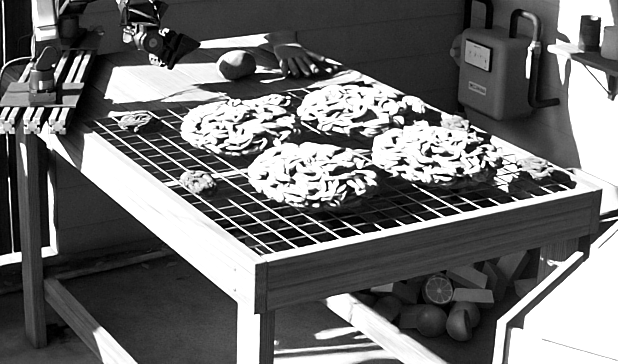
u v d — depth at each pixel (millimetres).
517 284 4388
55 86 3335
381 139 3013
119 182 3043
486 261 4456
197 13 4555
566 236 2956
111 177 3081
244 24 4666
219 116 3076
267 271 2546
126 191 3014
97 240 4640
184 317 4177
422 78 5167
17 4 4215
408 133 2972
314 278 2610
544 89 4842
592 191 2955
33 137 3703
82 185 4538
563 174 3045
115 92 3511
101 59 3808
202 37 4593
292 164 2764
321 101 3209
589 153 4685
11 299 4237
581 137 4702
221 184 2977
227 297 4325
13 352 3903
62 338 4004
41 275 3859
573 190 2950
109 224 4646
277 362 3926
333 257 2618
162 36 3482
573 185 3015
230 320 4171
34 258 3829
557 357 2226
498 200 5189
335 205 2705
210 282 4427
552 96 4809
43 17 3235
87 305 4225
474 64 4803
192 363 3898
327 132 3154
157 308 4228
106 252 4619
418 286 4285
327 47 4886
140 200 2951
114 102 3429
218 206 4865
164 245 4697
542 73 4831
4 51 4261
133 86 3567
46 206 4512
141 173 2950
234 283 2608
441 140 2952
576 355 2205
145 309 4218
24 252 3866
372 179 2788
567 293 2291
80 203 4553
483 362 3967
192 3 4534
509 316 2315
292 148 2847
